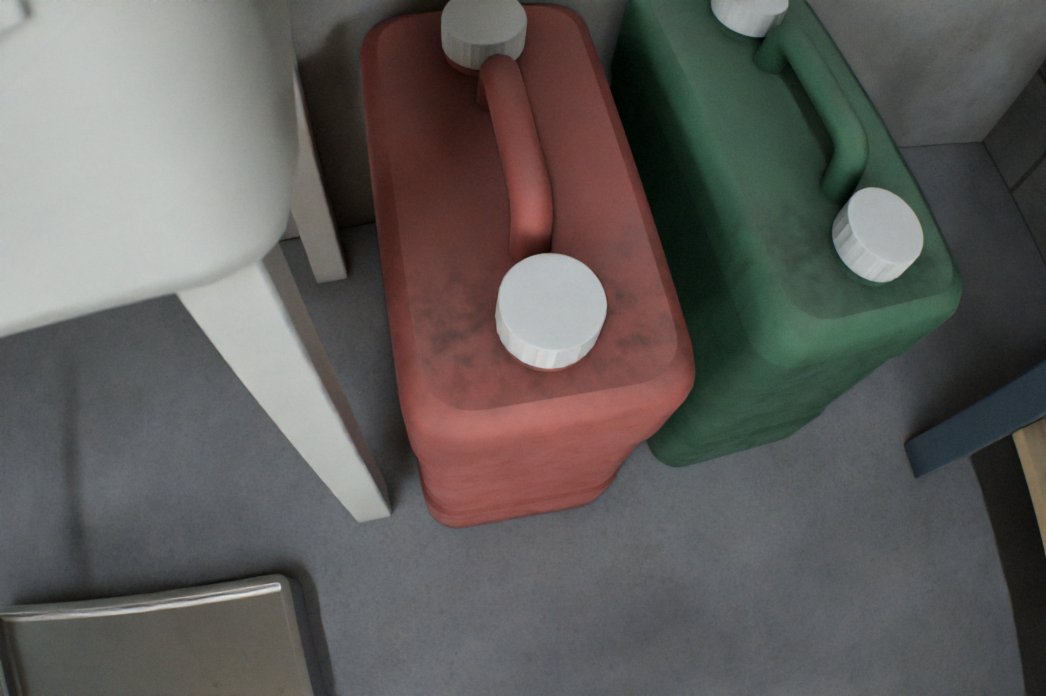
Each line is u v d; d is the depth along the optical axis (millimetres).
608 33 648
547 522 726
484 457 449
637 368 424
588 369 421
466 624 679
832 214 483
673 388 427
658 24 541
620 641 684
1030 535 758
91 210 156
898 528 751
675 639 689
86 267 176
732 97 516
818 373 517
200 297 250
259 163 181
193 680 592
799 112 518
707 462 765
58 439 702
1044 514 564
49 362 735
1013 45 766
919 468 764
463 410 405
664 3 552
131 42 120
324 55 584
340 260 770
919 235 443
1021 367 851
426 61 503
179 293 244
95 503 681
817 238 473
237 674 601
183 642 605
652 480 752
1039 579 734
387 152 469
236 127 163
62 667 571
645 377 422
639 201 472
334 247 744
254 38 157
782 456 774
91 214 158
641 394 422
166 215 169
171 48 128
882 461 782
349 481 544
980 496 774
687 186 532
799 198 485
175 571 666
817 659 688
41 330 749
